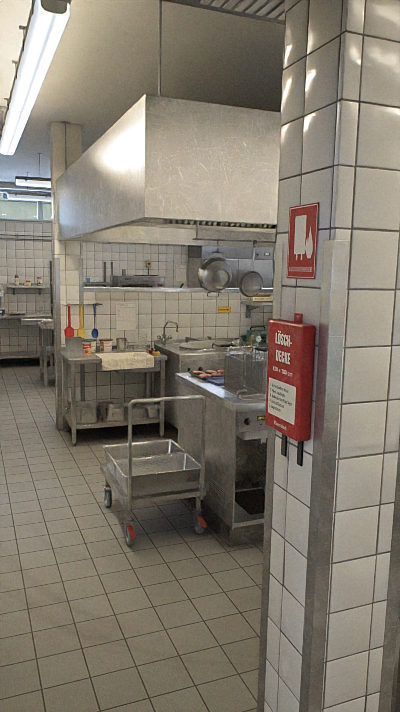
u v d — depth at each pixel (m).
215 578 3.227
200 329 6.480
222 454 3.587
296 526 1.672
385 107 1.436
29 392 7.831
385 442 1.606
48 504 4.180
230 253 10.641
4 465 4.972
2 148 4.917
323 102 1.459
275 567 1.802
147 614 2.880
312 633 1.612
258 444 3.681
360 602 1.663
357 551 1.630
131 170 3.058
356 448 1.570
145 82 4.329
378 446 1.598
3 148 4.899
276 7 2.332
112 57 3.824
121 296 6.085
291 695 1.742
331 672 1.664
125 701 2.301
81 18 3.230
